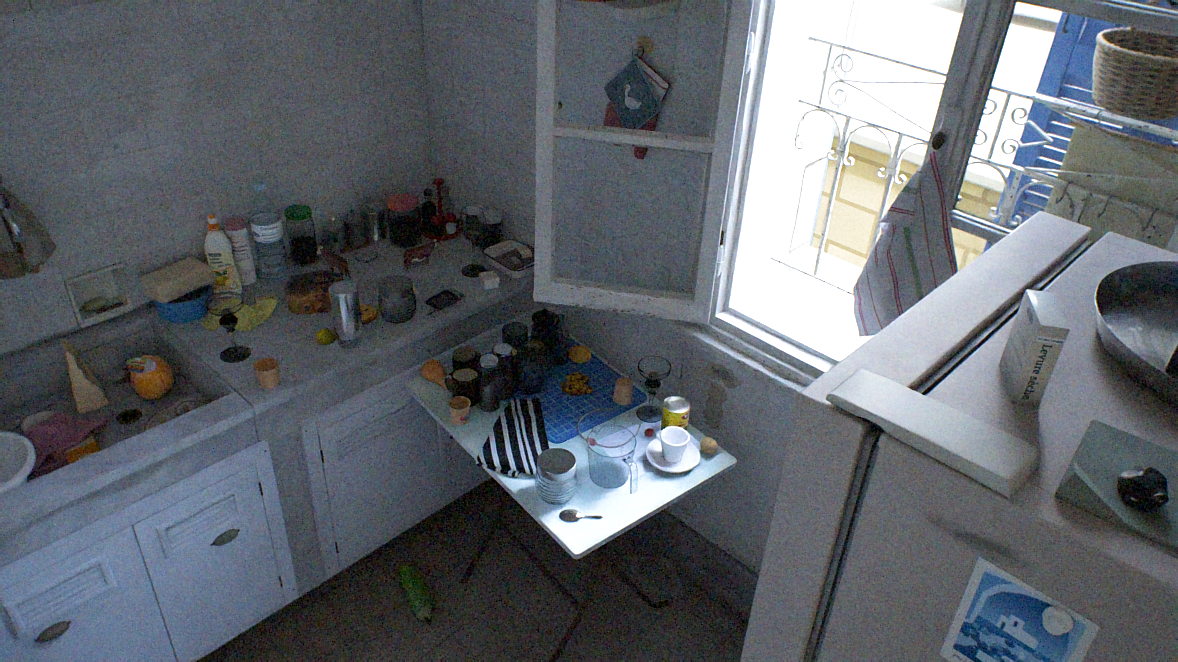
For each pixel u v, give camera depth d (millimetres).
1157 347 1104
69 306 2495
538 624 2895
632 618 2934
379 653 2776
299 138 2797
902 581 998
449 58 2923
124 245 2536
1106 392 1025
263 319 2623
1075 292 1213
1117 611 830
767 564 1146
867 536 1009
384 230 3061
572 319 2988
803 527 1075
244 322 2593
